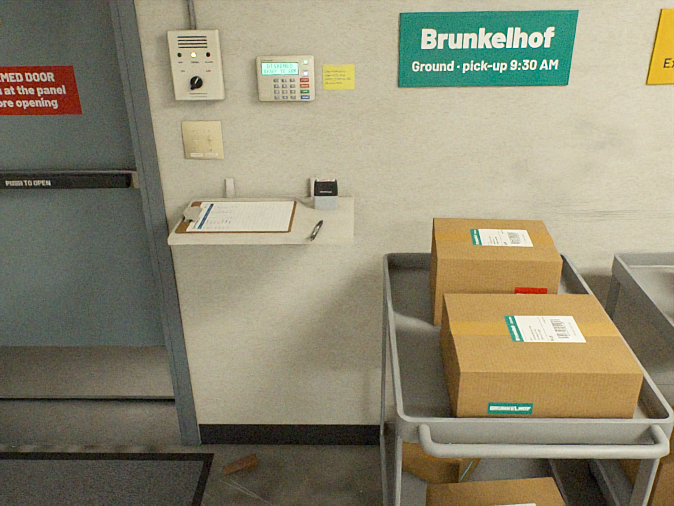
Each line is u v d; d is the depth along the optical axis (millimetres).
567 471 2265
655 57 1738
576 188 1921
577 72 1768
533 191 1929
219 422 2373
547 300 1467
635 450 1191
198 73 1762
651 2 1682
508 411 1273
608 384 1234
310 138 1873
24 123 2131
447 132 1854
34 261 2369
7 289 2427
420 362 1514
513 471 2080
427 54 1750
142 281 2395
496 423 1258
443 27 1717
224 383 2290
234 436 2397
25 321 2491
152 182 1933
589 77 1773
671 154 1866
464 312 1427
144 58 1781
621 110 1812
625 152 1867
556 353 1280
